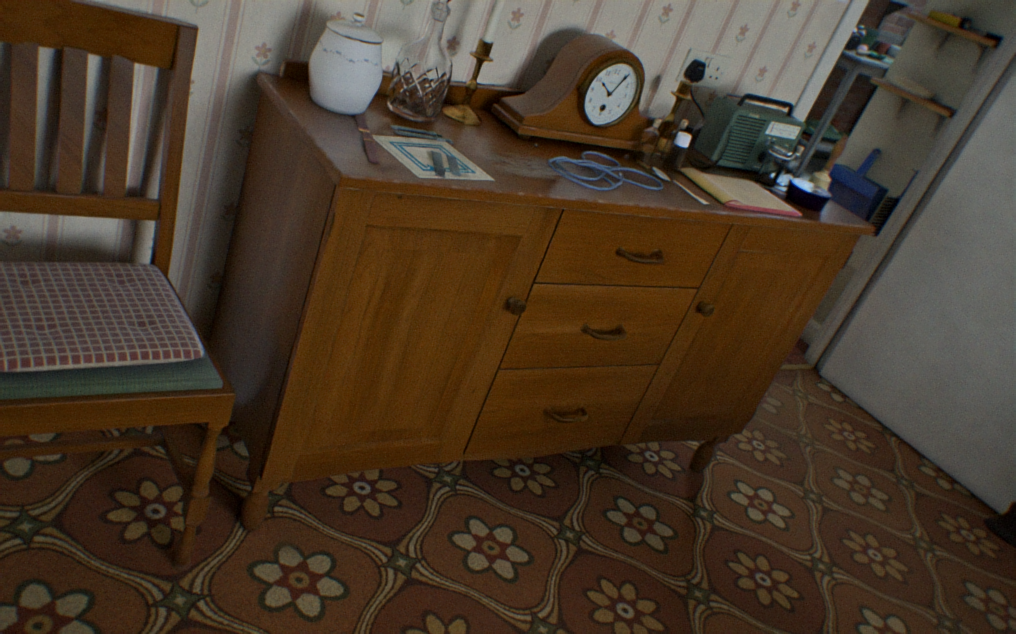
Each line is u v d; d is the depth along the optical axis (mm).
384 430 1779
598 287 1821
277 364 1629
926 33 3241
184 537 1643
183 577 1669
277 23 1677
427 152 1588
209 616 1613
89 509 1740
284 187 1604
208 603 1636
